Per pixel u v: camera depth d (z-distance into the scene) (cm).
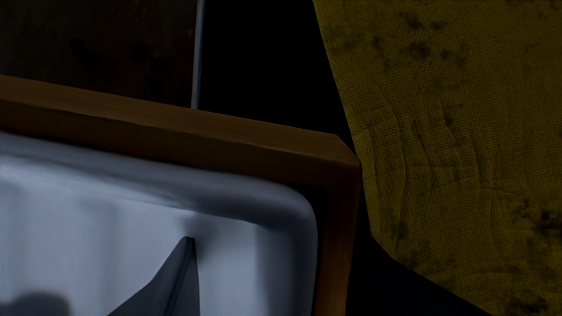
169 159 24.6
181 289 23.5
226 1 38.6
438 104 37.2
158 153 24.6
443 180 37.0
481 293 36.7
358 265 24.3
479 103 37.0
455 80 37.2
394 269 23.1
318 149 24.4
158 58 132.2
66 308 28.6
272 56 38.3
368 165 37.4
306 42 38.1
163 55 132.2
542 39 36.8
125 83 132.7
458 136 37.1
